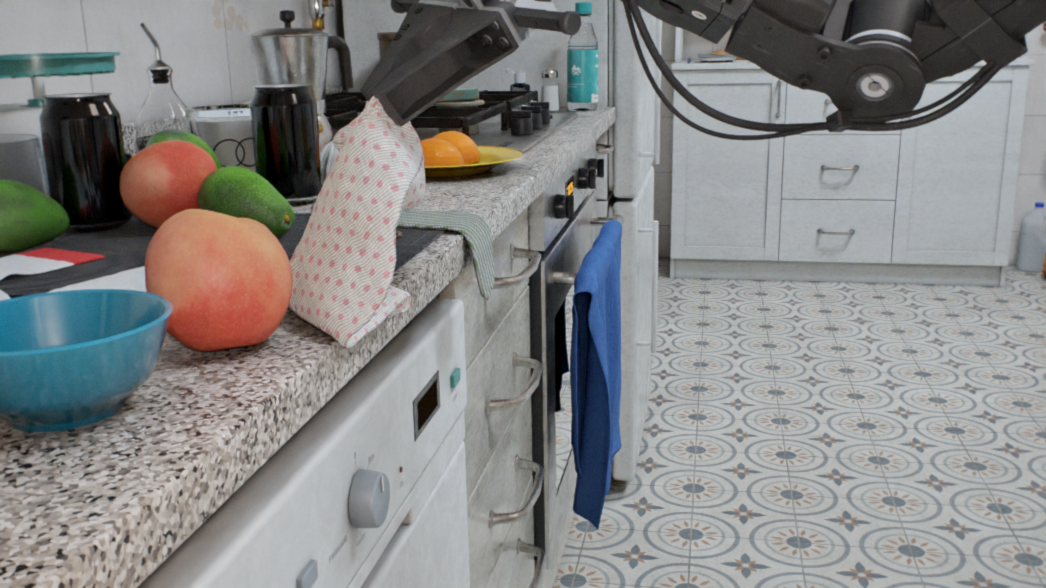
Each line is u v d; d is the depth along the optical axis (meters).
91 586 0.349
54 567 0.336
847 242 4.118
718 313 3.787
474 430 1.091
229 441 0.446
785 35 0.625
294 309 0.605
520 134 1.541
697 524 2.208
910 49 0.613
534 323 1.422
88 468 0.412
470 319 1.057
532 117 1.618
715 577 1.996
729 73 4.036
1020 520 2.193
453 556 0.987
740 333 3.540
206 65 1.651
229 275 0.523
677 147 4.152
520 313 1.333
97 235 0.872
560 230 1.611
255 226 0.547
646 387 2.680
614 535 2.168
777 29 0.624
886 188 4.033
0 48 1.176
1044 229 4.351
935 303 3.853
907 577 1.981
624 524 2.215
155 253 0.528
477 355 1.100
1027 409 2.805
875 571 2.005
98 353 0.430
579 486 1.512
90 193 0.868
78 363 0.426
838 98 0.646
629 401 2.274
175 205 0.852
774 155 4.085
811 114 4.016
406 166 0.586
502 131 1.611
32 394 0.426
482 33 0.606
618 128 2.120
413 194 0.597
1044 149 4.269
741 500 2.313
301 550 0.604
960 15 0.583
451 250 0.815
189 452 0.425
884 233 4.080
